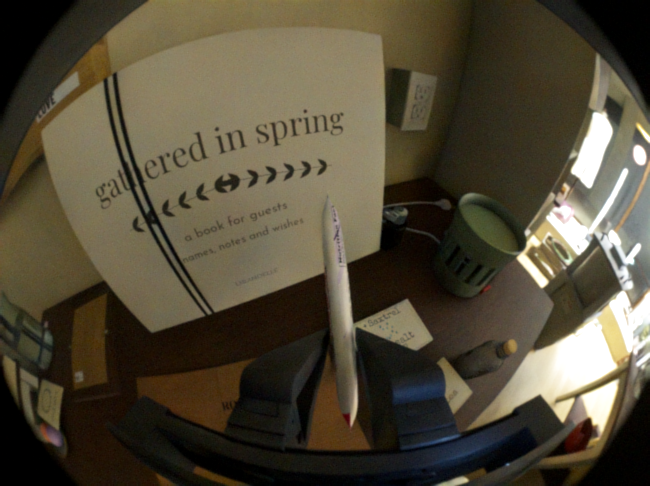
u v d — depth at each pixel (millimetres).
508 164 332
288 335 262
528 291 293
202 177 143
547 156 236
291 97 140
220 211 164
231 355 238
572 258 1226
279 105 140
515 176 326
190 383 200
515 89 234
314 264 243
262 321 274
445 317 276
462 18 211
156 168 121
